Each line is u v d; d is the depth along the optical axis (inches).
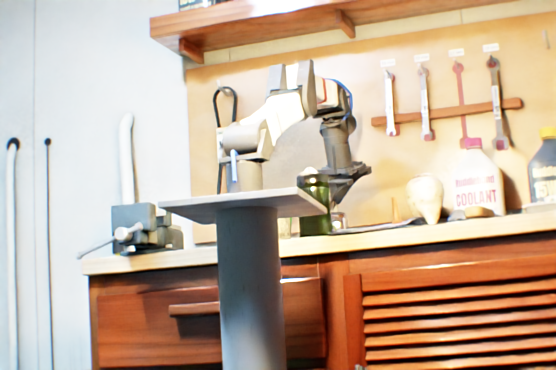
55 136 106.21
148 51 103.64
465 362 66.69
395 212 86.14
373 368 68.93
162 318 75.11
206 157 98.64
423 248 69.64
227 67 99.37
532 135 87.47
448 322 67.52
